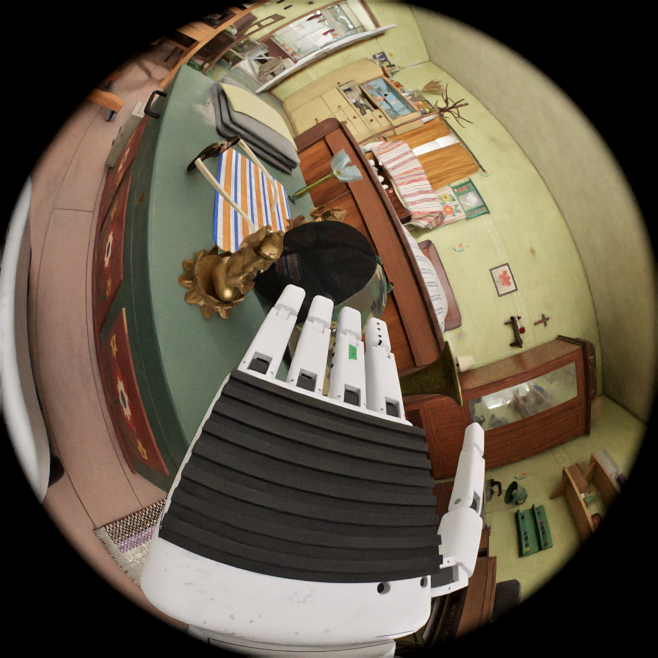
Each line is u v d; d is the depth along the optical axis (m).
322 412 0.075
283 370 0.291
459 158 1.988
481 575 0.436
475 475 0.093
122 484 0.348
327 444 0.064
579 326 1.574
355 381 0.107
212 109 0.292
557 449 1.285
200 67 0.973
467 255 2.162
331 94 2.126
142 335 0.204
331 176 0.416
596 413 1.131
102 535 0.216
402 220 1.984
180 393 0.168
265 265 0.201
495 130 1.714
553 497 0.848
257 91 1.761
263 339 0.105
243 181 0.327
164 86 0.662
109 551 0.201
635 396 0.715
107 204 0.340
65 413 0.287
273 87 2.169
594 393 1.158
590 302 1.473
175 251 0.199
